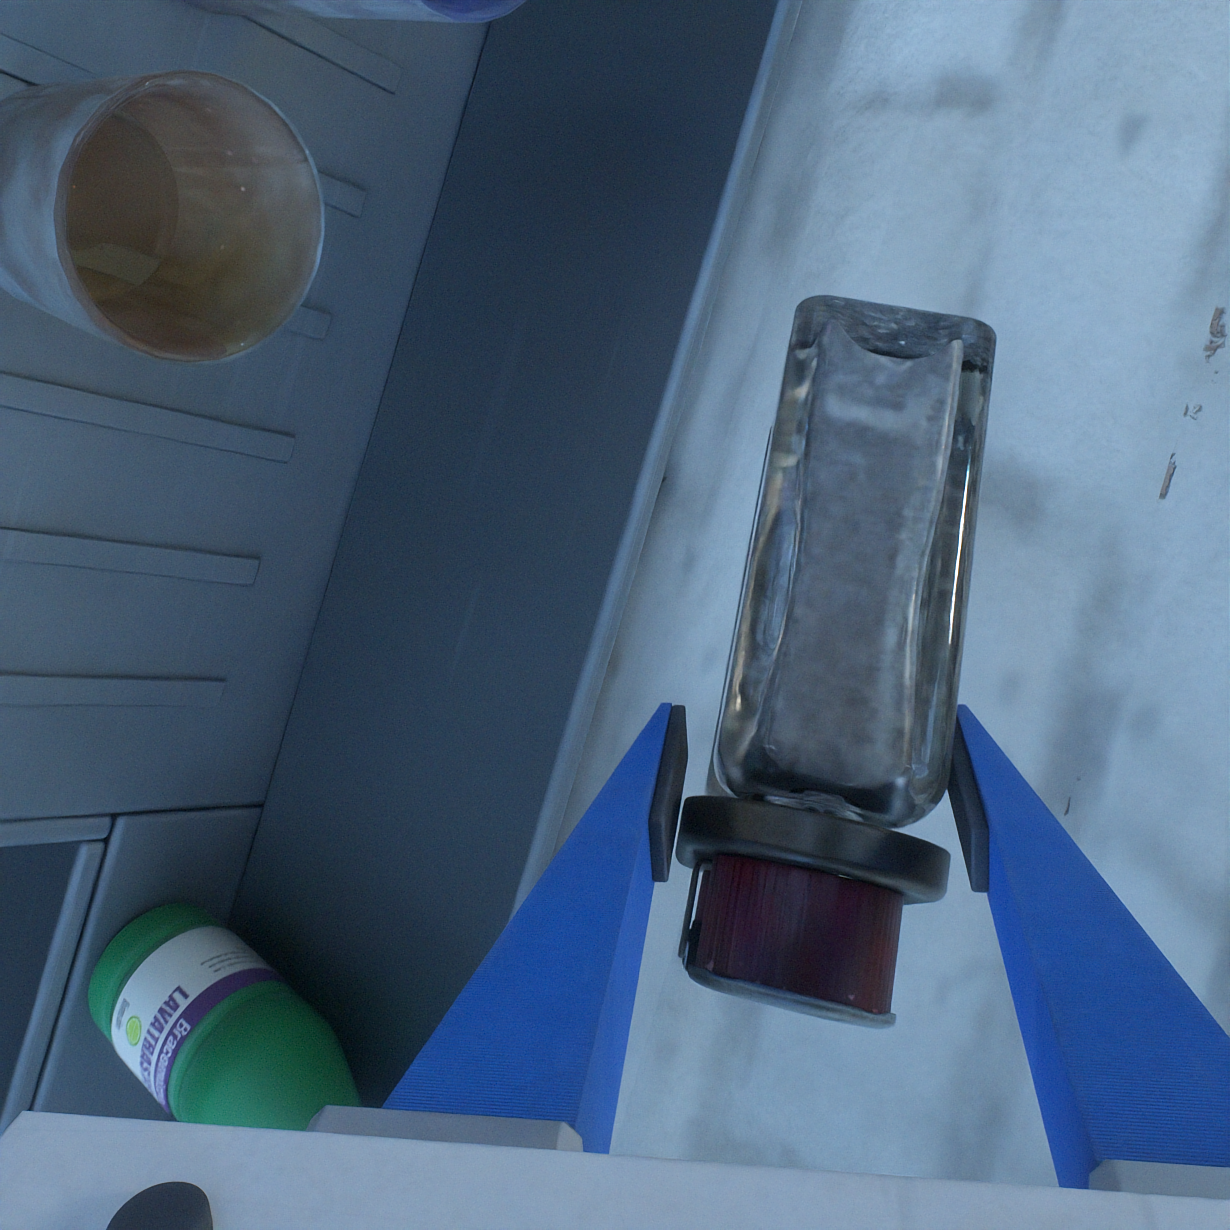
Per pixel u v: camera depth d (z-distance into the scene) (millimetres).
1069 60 427
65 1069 499
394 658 504
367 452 539
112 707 478
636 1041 469
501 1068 105
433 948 461
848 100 491
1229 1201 68
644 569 508
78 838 483
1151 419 392
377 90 505
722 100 444
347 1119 98
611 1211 71
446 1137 95
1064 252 416
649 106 467
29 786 460
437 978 457
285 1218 72
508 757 454
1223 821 356
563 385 470
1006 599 408
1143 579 386
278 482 512
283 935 517
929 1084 398
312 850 515
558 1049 107
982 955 396
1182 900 359
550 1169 74
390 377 538
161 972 476
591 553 445
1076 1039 104
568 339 472
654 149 461
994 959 394
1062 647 396
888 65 479
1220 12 397
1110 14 421
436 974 457
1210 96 394
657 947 470
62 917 486
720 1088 449
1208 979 351
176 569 483
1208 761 361
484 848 453
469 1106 101
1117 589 391
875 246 465
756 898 150
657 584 506
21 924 504
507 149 515
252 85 463
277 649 531
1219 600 367
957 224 449
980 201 446
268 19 459
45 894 496
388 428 532
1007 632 406
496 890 446
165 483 473
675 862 472
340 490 537
